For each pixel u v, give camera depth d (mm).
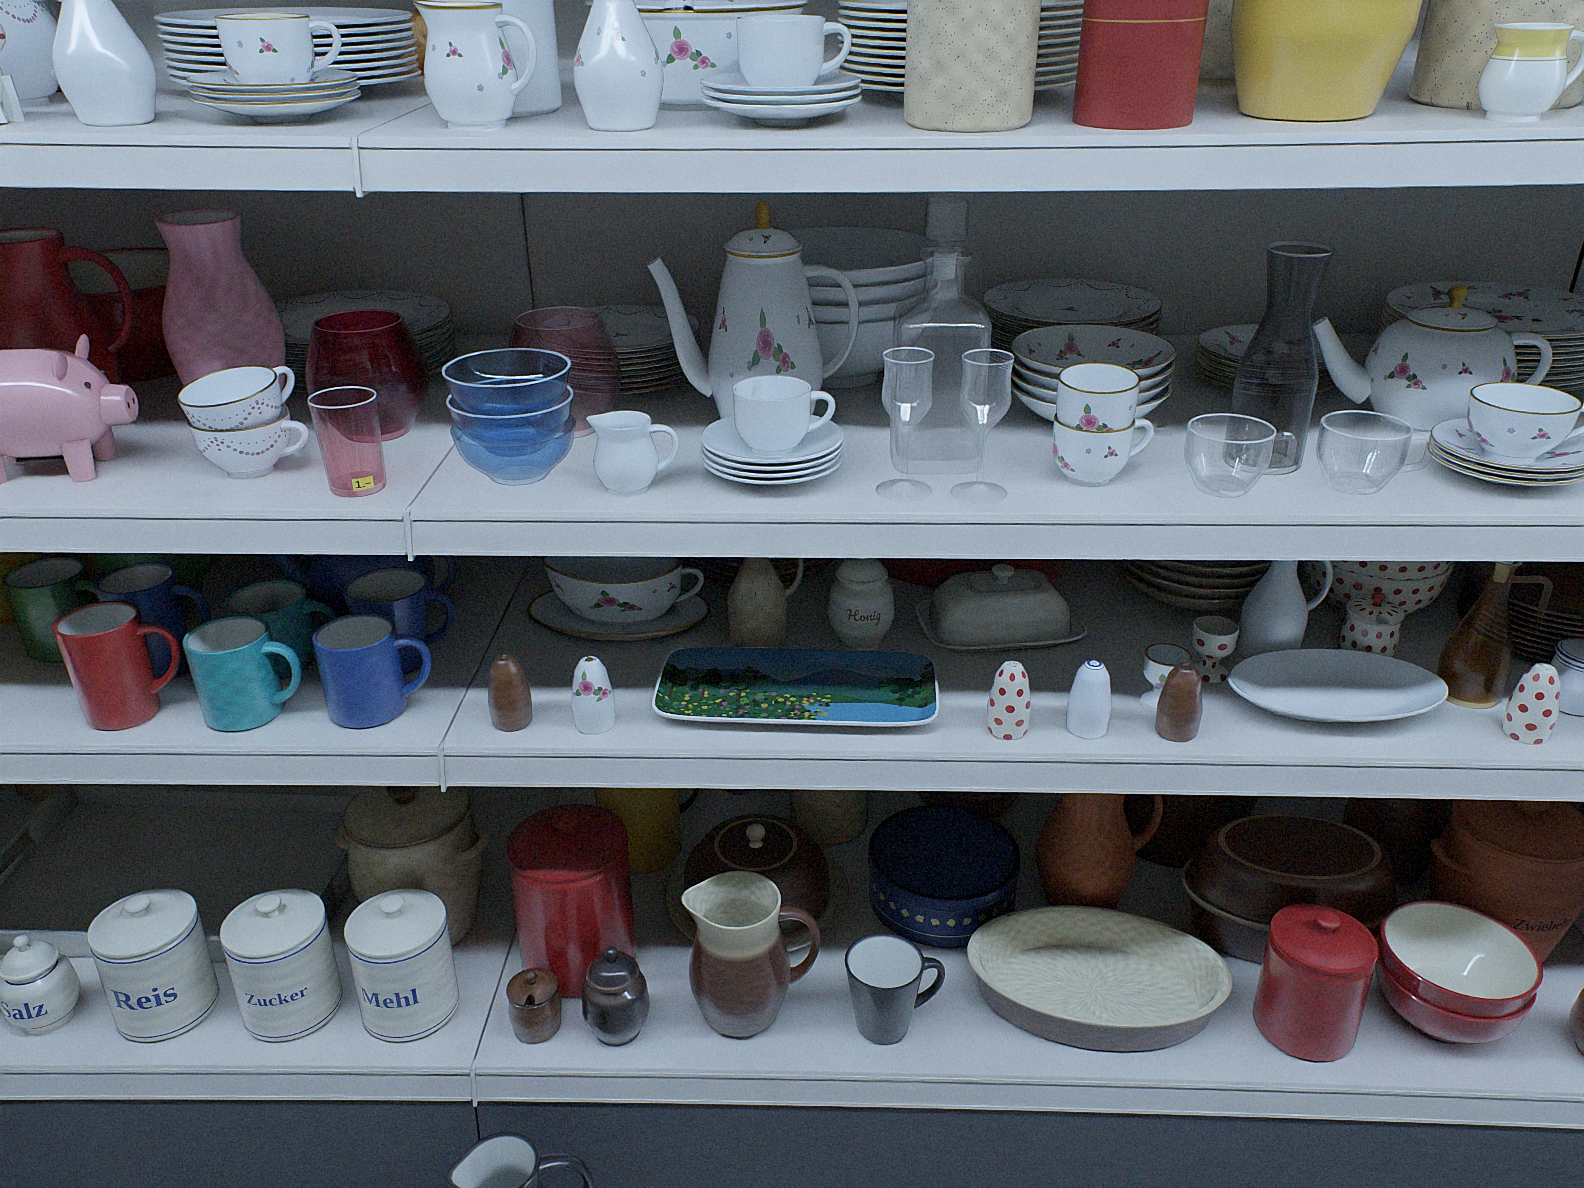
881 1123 1439
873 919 1633
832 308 1384
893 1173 1467
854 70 1264
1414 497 1197
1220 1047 1447
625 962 1426
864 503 1196
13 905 1663
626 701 1369
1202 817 1648
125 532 1201
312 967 1442
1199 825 1658
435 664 1442
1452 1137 1420
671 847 1719
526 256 1660
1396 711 1318
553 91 1180
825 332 1402
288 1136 1470
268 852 1750
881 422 1392
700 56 1167
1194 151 1042
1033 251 1635
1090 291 1583
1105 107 1066
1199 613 1537
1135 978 1530
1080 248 1631
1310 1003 1392
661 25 1157
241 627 1349
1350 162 1041
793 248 1276
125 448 1332
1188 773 1281
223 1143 1476
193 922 1460
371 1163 1482
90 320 1339
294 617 1390
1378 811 1646
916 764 1287
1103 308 1534
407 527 1188
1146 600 1567
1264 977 1440
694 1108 1439
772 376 1249
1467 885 1512
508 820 1821
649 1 1157
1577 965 1562
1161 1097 1414
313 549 1200
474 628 1516
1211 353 1465
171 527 1199
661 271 1297
